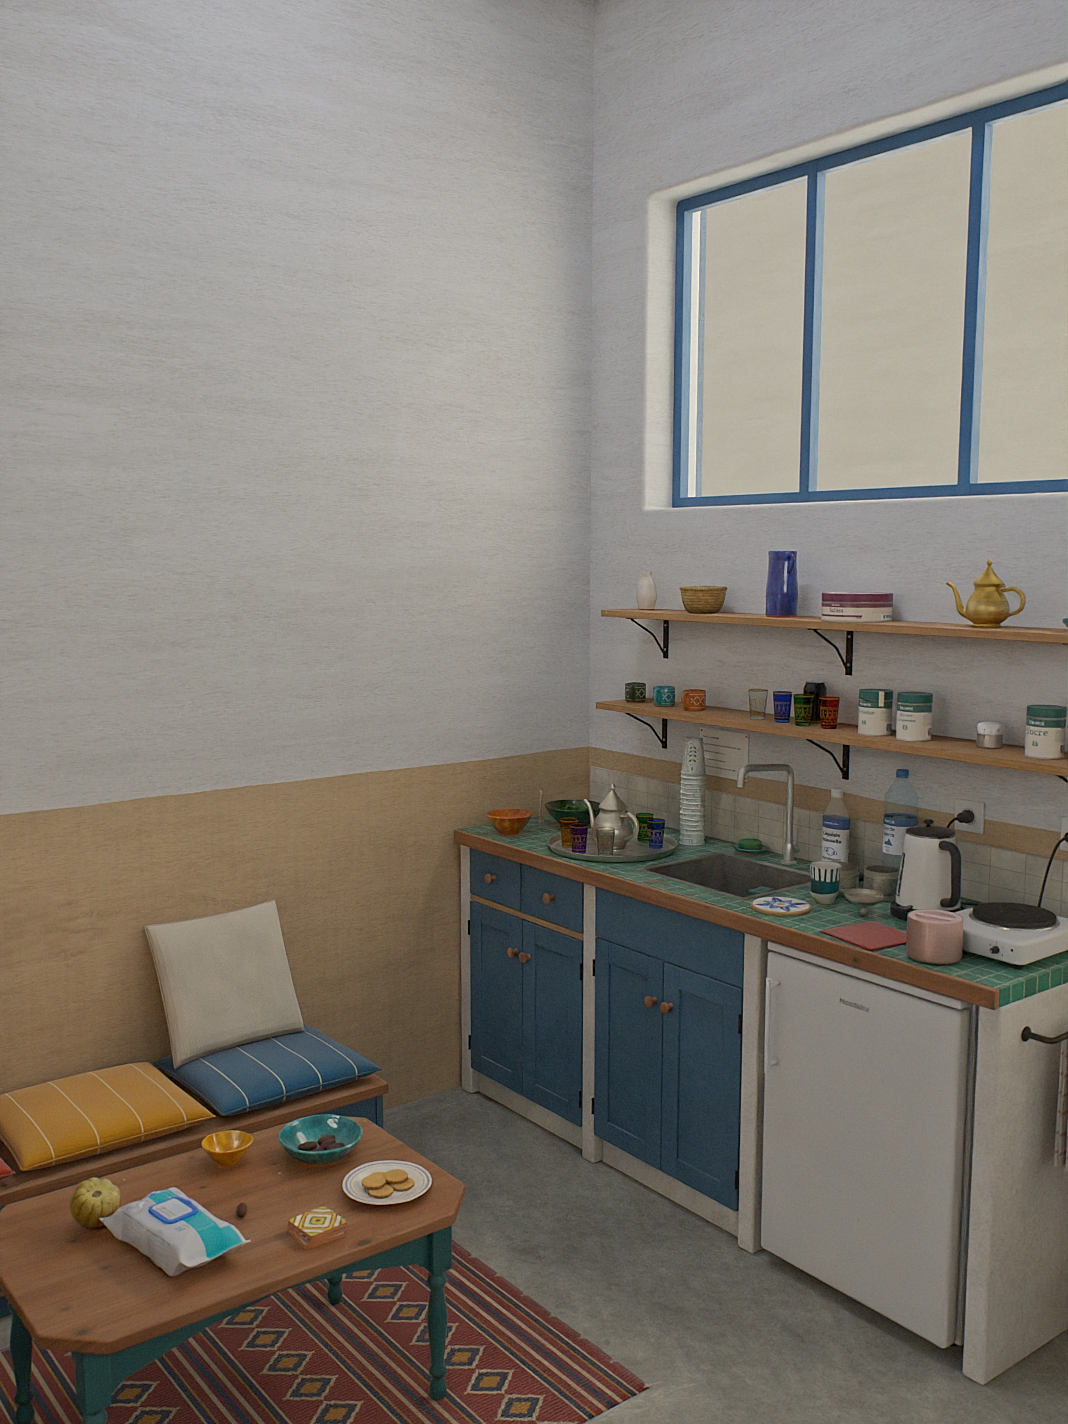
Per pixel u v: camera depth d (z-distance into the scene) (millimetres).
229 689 3750
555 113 4249
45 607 3408
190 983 3616
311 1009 4024
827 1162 3102
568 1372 2863
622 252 4282
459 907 4334
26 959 3470
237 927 3745
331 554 3908
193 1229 2455
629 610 4142
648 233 4194
